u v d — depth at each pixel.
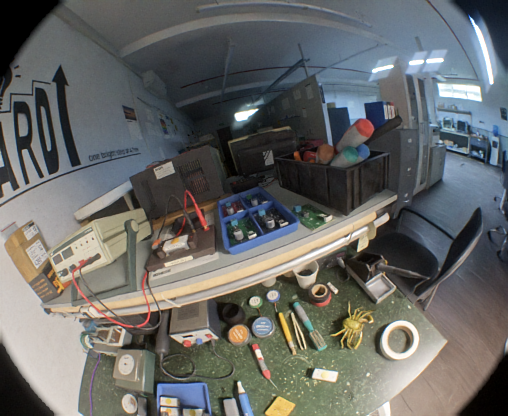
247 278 0.306
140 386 0.194
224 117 8.870
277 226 0.310
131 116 1.346
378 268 0.358
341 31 1.387
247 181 0.568
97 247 0.203
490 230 0.578
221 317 0.445
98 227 0.208
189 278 0.247
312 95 2.572
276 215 0.344
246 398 0.210
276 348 0.328
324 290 0.427
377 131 0.239
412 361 0.159
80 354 0.233
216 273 0.256
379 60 2.557
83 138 0.628
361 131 0.197
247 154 0.622
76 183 0.565
